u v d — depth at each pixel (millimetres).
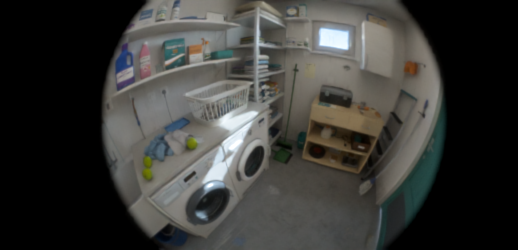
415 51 534
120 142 389
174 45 610
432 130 380
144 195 265
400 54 852
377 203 921
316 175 1532
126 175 356
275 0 1266
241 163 994
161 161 490
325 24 1256
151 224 254
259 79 1383
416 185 420
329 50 1406
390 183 849
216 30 1016
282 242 758
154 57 578
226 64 1312
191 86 1023
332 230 810
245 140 1035
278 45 1494
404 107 943
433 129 370
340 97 1314
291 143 1991
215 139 731
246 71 1290
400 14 444
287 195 1280
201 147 652
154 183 352
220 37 1122
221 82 1182
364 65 1073
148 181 343
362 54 1113
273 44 1386
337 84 1529
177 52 660
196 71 1023
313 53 1507
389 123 1221
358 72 1316
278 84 1949
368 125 1127
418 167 491
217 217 764
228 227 863
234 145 890
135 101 520
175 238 433
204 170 672
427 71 396
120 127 394
